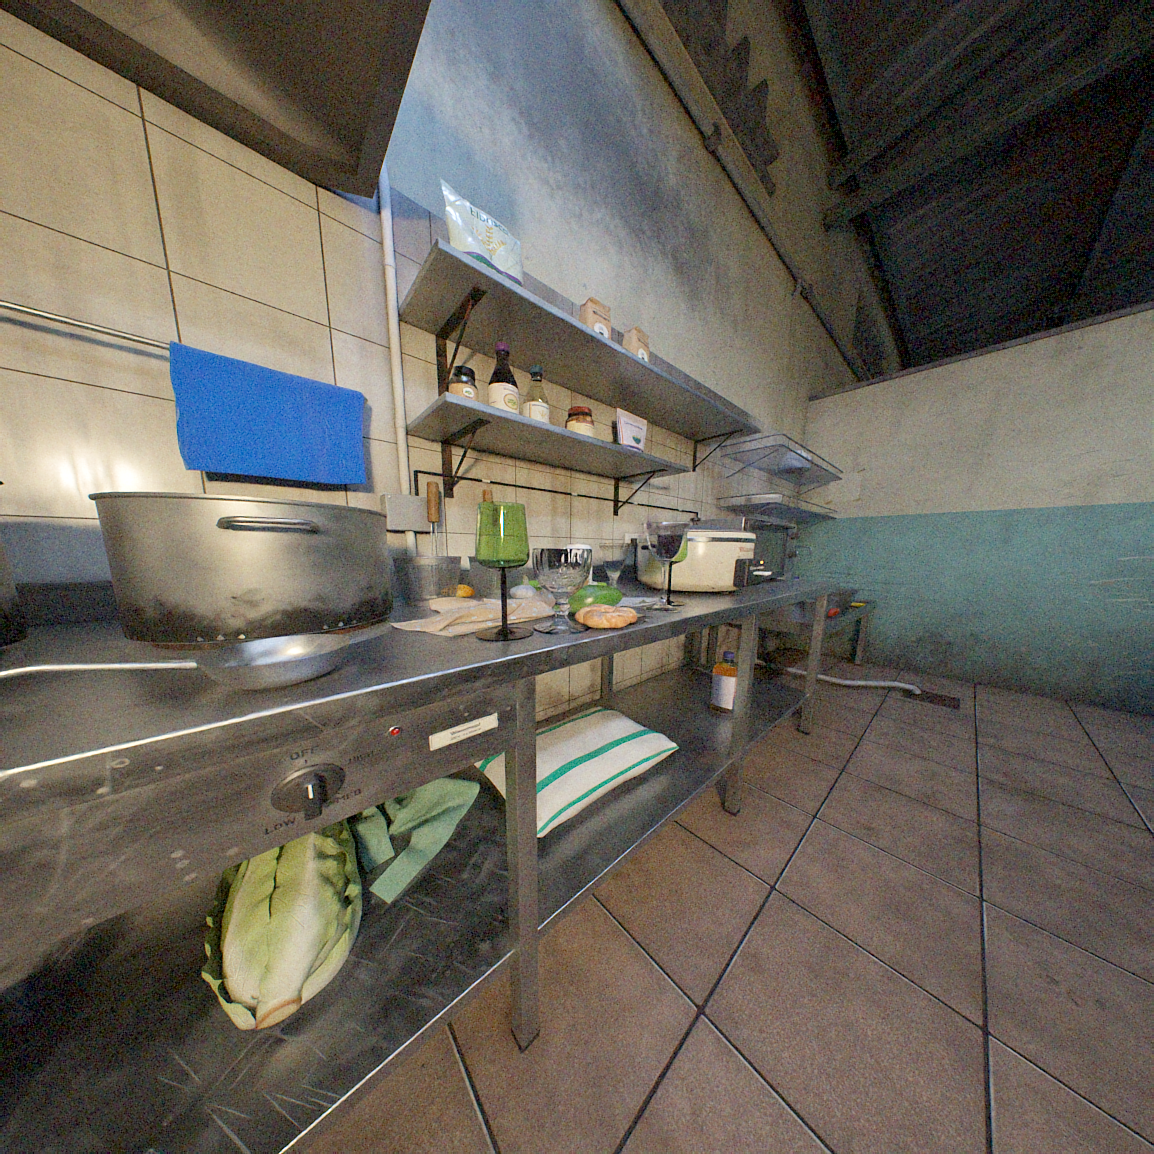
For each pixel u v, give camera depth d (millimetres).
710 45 1370
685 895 725
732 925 667
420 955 471
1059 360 1626
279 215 596
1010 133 2085
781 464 1836
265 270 594
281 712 241
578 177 976
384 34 475
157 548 311
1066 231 2808
